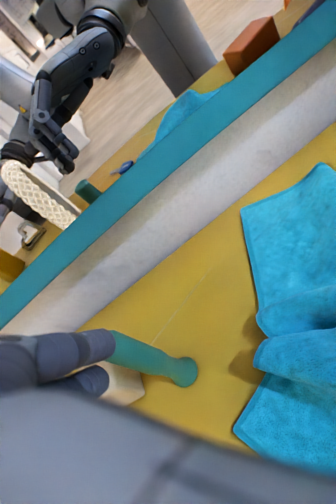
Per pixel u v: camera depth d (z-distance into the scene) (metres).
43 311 0.299
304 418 0.154
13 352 0.069
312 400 0.155
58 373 0.094
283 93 0.222
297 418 0.157
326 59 0.212
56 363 0.092
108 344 0.122
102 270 0.288
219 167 0.252
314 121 0.249
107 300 0.319
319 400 0.151
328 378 0.130
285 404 0.165
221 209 0.285
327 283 0.181
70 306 0.307
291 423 0.157
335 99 0.240
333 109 0.246
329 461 0.137
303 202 0.218
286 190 0.243
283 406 0.165
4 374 0.053
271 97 0.222
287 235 0.219
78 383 0.115
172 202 0.261
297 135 0.254
